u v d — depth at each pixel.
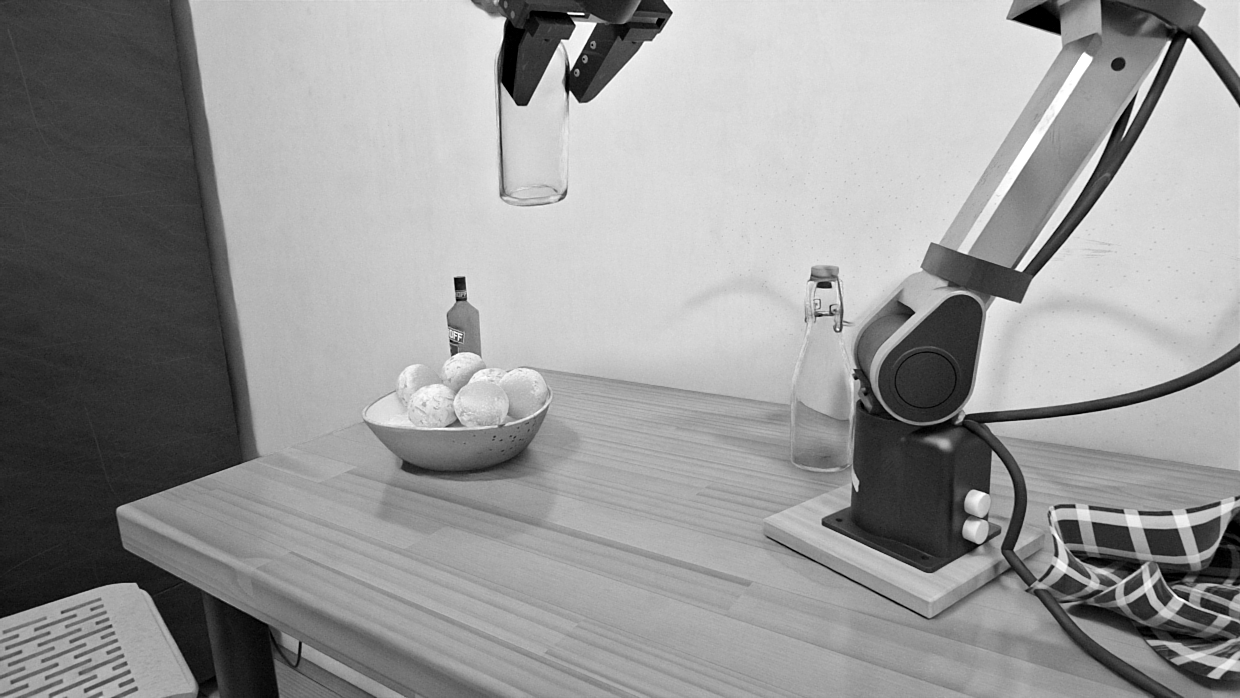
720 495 0.632
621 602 0.480
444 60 1.067
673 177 0.900
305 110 1.264
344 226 1.269
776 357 0.872
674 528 0.577
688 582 0.500
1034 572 0.497
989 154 0.707
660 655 0.426
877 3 0.735
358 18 1.148
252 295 1.472
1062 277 0.694
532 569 0.524
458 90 1.063
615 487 0.656
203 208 1.509
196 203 1.406
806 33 0.779
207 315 1.442
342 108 1.210
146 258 1.342
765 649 0.427
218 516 0.627
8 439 1.195
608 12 0.526
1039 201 0.456
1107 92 0.438
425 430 0.654
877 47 0.743
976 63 0.698
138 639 0.971
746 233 0.861
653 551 0.543
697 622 0.455
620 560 0.532
